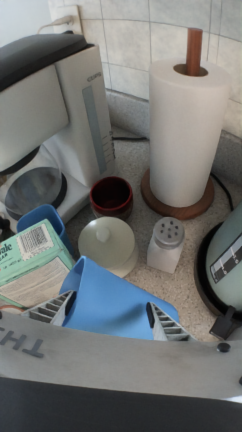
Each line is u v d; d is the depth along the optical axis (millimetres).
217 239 297
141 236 399
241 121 345
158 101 254
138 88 440
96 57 250
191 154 296
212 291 310
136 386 57
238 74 283
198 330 307
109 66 435
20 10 417
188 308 327
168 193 380
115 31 351
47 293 252
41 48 205
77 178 423
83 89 270
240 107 326
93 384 55
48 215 343
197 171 327
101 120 332
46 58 204
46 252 204
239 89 302
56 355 66
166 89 230
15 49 219
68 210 403
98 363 66
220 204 420
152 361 71
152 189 415
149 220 415
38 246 207
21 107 221
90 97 287
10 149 243
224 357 74
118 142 531
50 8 367
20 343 67
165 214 406
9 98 203
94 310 152
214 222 401
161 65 248
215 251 294
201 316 318
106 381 57
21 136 244
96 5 315
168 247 294
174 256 308
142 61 378
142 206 431
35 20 429
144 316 172
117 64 419
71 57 225
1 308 252
